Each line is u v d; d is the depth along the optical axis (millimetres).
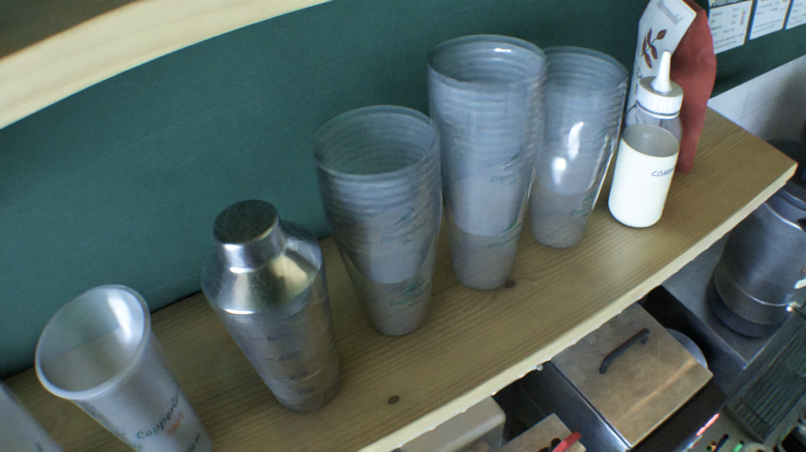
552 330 488
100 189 434
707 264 1117
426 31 521
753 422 975
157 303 538
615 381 716
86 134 399
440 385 455
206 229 522
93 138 405
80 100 380
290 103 492
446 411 444
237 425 435
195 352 496
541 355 479
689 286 1076
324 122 524
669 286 1083
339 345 495
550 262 552
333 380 435
